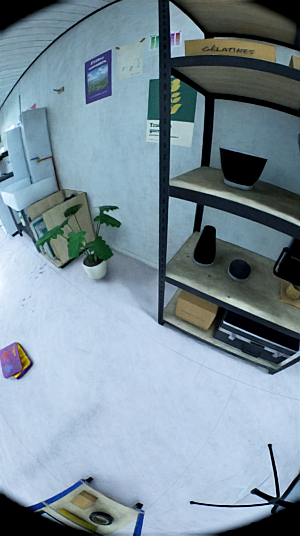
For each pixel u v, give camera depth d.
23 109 1.153
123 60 0.521
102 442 0.547
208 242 0.763
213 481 0.318
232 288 0.733
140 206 1.233
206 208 0.961
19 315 1.136
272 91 0.286
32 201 1.435
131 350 1.014
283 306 0.636
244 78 0.267
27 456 0.311
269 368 0.780
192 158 0.815
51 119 1.093
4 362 0.764
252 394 0.734
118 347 1.026
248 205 0.413
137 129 0.851
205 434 0.590
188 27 0.234
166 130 0.396
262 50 0.112
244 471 0.326
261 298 0.681
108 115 0.861
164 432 0.619
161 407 0.739
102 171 1.213
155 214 1.203
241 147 0.639
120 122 0.864
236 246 0.967
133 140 0.915
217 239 1.018
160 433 0.615
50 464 0.331
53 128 1.160
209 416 0.675
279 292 0.698
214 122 0.625
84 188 1.456
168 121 0.374
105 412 0.699
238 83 0.324
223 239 1.018
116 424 0.648
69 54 0.513
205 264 0.832
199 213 1.003
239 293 0.710
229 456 0.446
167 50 0.206
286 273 0.602
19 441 0.382
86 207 1.540
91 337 1.069
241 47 0.135
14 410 0.554
